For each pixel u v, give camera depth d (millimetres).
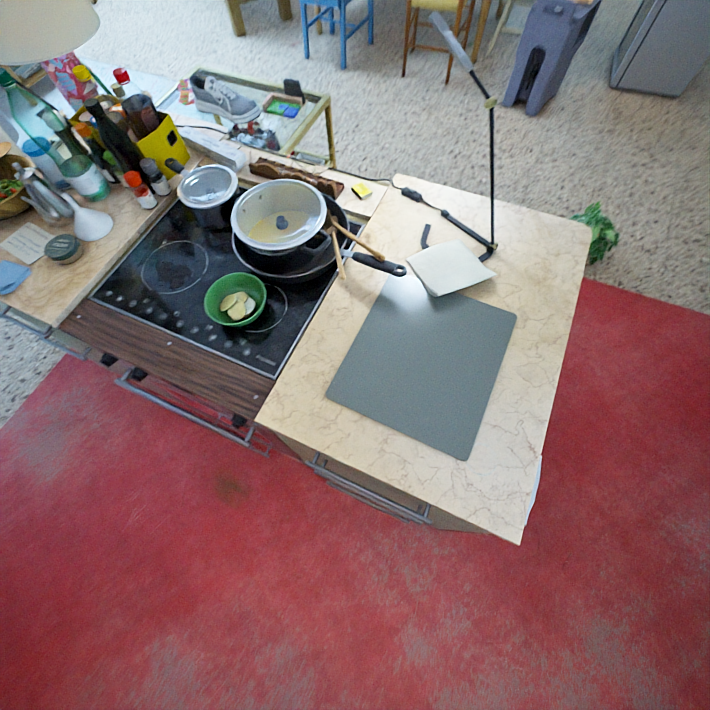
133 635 1305
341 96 2674
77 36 966
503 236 956
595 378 1650
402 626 1283
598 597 1295
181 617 1322
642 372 1653
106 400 1705
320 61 2891
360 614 1303
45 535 1461
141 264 991
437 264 910
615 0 3109
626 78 2499
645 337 1728
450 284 857
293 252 864
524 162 2286
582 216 1835
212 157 1124
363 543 1401
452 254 926
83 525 1472
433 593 1321
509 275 901
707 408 1569
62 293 936
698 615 1261
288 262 889
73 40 962
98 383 1745
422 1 2331
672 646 1227
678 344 1705
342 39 2662
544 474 1481
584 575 1326
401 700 1197
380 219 1000
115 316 919
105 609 1343
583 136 2369
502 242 947
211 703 1214
